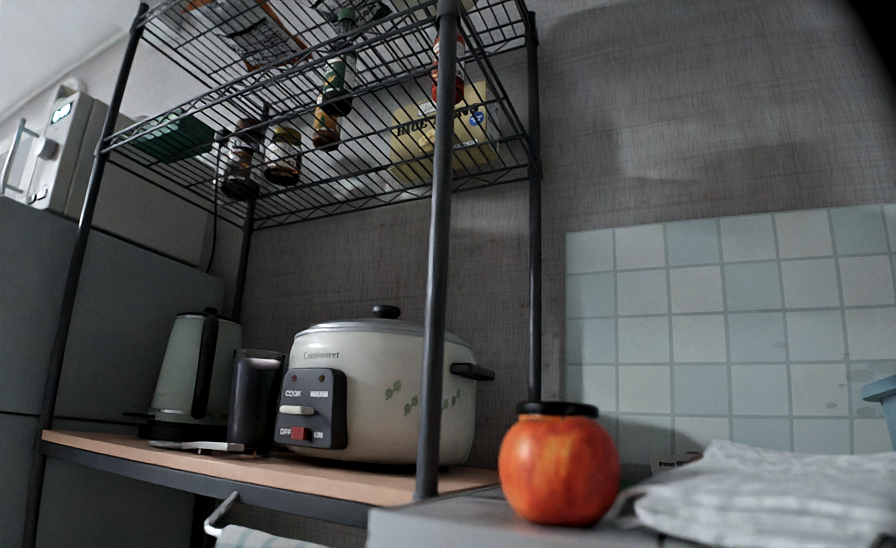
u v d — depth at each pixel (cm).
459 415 58.8
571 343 76.1
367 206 103.1
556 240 81.0
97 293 88.2
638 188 75.9
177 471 56.0
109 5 151.4
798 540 18.9
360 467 61.3
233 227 123.8
